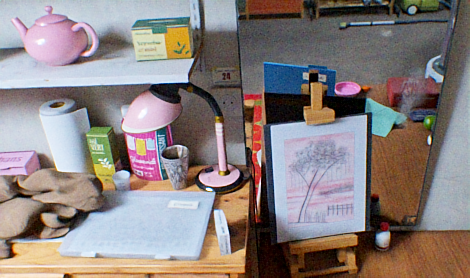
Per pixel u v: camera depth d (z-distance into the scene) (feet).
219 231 3.211
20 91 4.123
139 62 3.340
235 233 3.471
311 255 4.406
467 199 4.468
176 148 4.007
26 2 3.721
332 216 4.051
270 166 3.805
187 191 3.996
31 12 3.760
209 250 3.322
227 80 3.966
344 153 3.858
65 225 3.459
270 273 4.229
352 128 3.790
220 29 3.753
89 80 3.127
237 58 3.869
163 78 3.092
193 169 4.310
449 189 4.420
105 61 3.404
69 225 3.503
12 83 3.166
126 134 4.055
